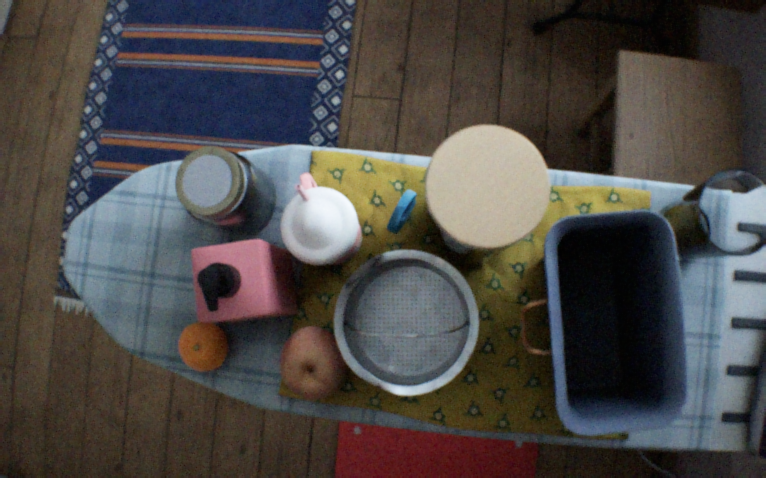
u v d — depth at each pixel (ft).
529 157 1.586
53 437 5.148
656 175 3.692
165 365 2.340
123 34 5.608
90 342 5.245
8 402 5.215
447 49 5.399
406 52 5.422
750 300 2.276
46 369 5.237
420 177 2.367
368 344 2.294
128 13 5.630
